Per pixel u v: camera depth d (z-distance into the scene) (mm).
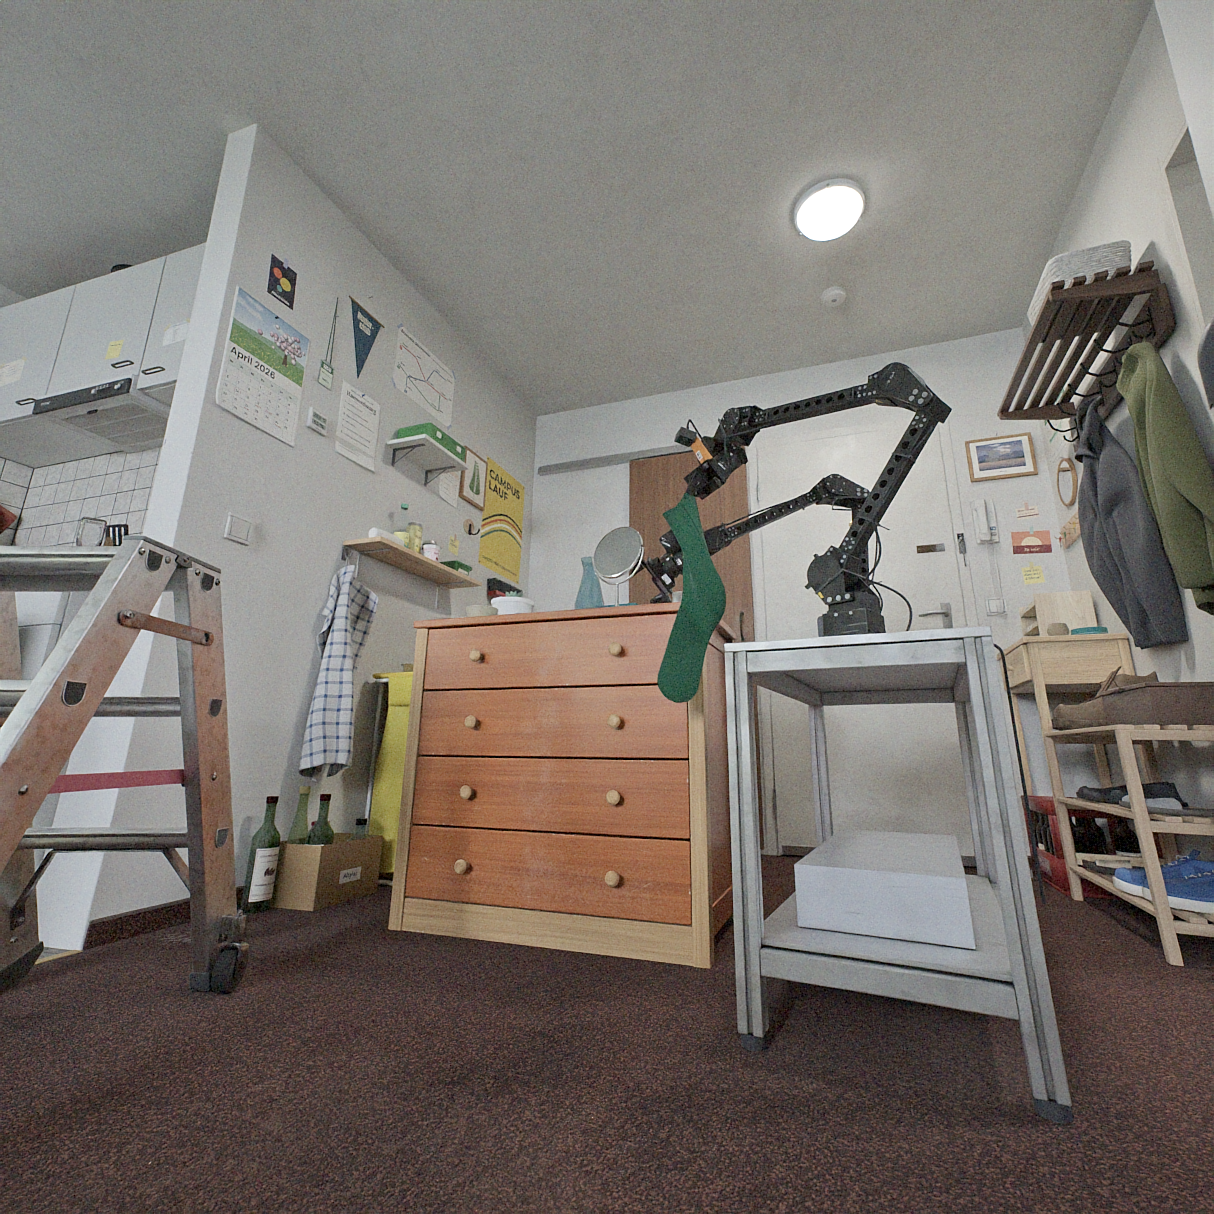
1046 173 2299
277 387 2114
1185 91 598
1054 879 2227
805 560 3142
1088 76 1986
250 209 2081
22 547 1038
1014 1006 862
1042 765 2615
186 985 1249
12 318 2723
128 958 1414
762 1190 679
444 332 3081
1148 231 1892
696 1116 807
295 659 2089
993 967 916
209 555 1837
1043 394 2455
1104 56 1933
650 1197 665
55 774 888
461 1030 1044
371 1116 806
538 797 1578
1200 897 1516
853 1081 899
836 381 3358
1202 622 1777
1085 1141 783
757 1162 722
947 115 2092
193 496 1808
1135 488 1960
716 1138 764
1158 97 1802
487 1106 826
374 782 2268
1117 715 1799
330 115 2111
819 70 1957
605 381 3591
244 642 1919
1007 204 2422
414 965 1354
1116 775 2458
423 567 2603
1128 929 1734
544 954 1432
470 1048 982
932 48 1901
